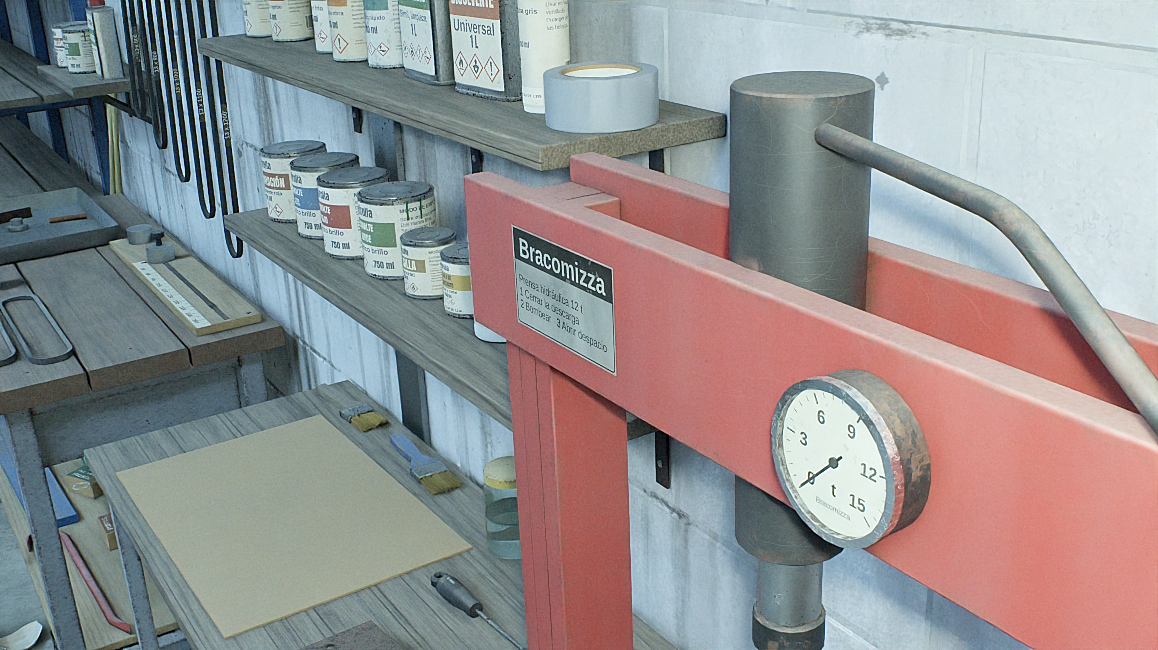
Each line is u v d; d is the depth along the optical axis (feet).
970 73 3.080
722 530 4.524
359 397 7.246
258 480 6.270
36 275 9.596
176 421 8.407
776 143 2.107
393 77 4.902
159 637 8.759
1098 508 1.600
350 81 4.856
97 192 12.954
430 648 4.874
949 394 1.783
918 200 3.322
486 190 2.912
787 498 2.178
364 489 6.132
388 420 6.924
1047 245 1.527
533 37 3.959
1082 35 2.771
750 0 3.718
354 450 6.552
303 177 6.133
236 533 5.769
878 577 3.826
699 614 4.805
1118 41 2.697
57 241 10.060
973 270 2.168
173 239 10.394
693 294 2.281
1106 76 2.745
